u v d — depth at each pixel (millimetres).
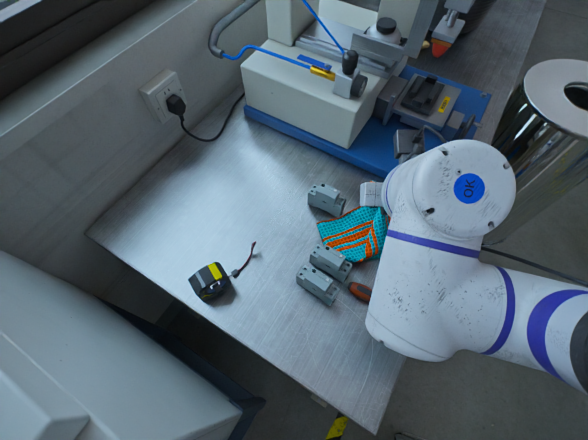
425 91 748
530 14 1106
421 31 592
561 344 252
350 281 627
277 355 560
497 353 323
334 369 548
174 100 691
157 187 742
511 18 1094
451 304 314
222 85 894
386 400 525
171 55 695
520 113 985
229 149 800
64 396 202
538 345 280
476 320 311
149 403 296
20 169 534
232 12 762
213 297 612
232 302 607
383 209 510
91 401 221
